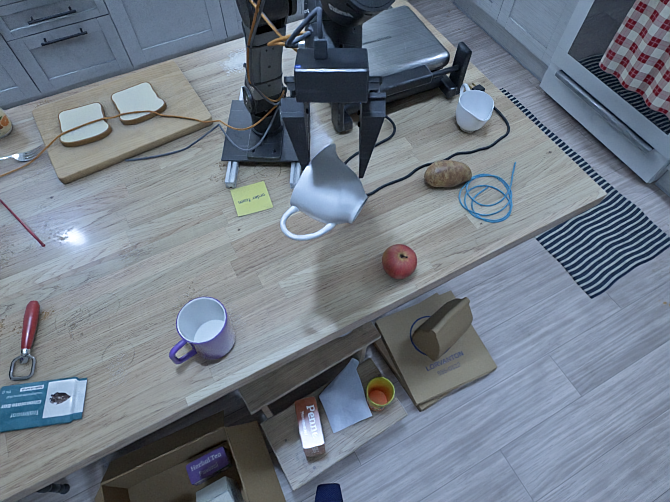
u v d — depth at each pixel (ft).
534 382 5.526
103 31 7.017
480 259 2.993
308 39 1.545
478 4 8.646
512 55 8.676
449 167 3.137
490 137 3.533
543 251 6.478
